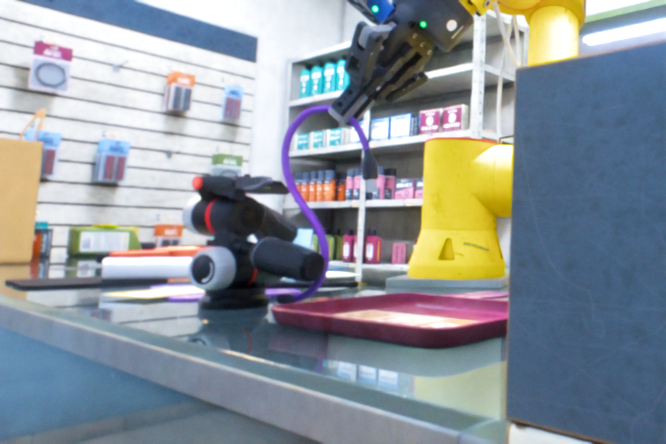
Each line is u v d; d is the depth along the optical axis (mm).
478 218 836
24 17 2475
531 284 224
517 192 233
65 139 2584
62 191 2560
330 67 3276
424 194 849
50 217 2522
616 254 205
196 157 3028
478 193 833
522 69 237
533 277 224
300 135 3382
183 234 2963
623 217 204
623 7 2616
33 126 2485
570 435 209
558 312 216
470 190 830
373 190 562
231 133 3183
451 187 825
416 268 814
